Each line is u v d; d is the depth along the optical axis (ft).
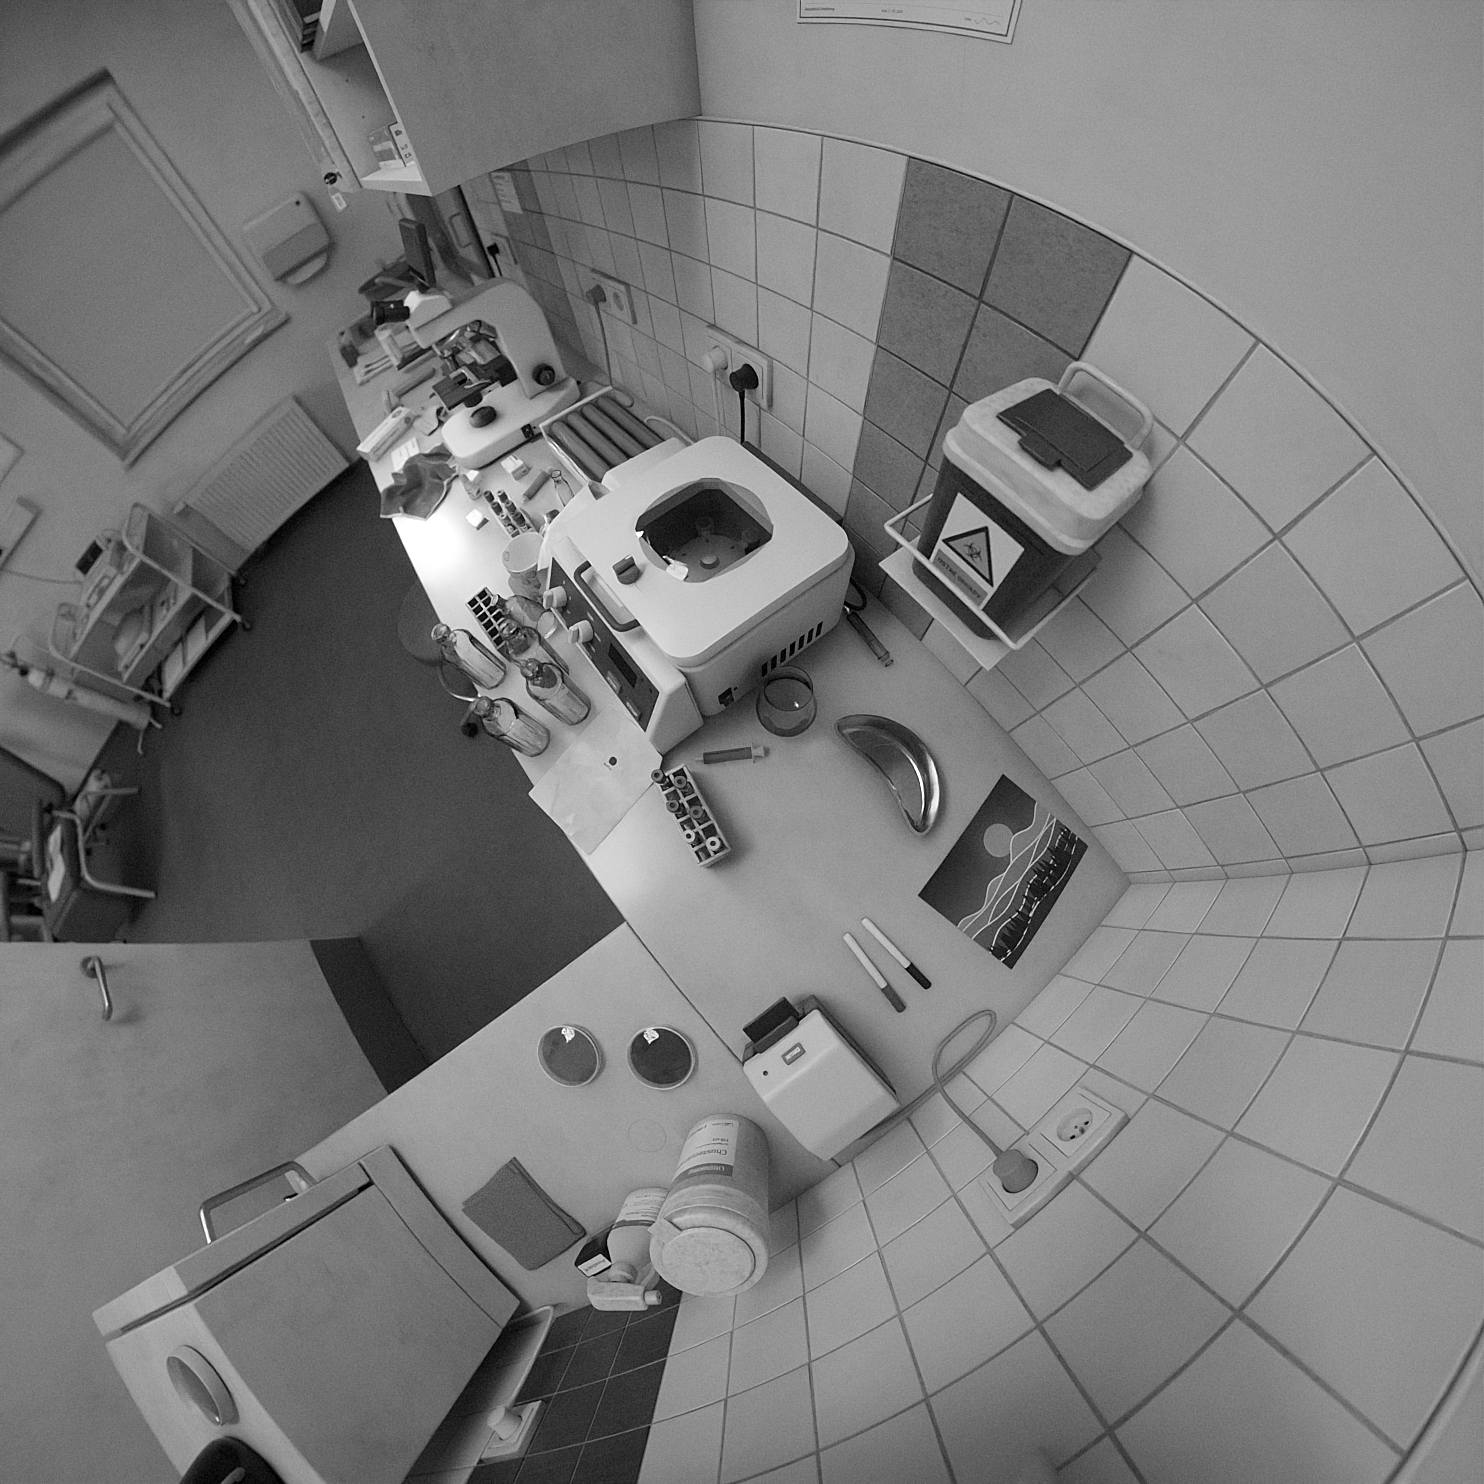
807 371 1.709
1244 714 1.094
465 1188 1.670
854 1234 1.270
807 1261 1.246
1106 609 1.364
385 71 0.374
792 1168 1.757
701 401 2.499
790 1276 1.202
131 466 3.421
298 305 3.962
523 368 2.649
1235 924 1.241
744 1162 1.462
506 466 2.803
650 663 1.830
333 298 4.295
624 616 1.891
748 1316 1.068
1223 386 0.648
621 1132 1.809
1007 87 0.445
